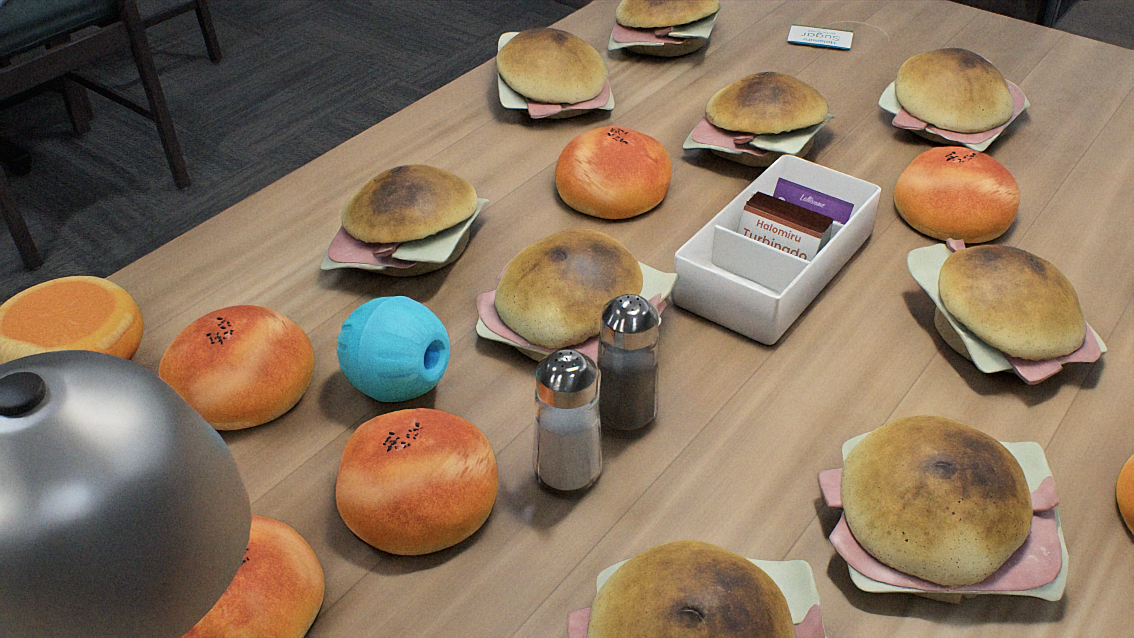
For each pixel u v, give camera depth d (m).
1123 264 0.823
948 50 0.962
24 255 2.291
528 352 0.732
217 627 0.531
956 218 0.824
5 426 0.311
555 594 0.594
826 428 0.691
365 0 3.389
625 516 0.636
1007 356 0.707
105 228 2.445
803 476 0.660
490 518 0.635
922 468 0.581
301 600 0.556
